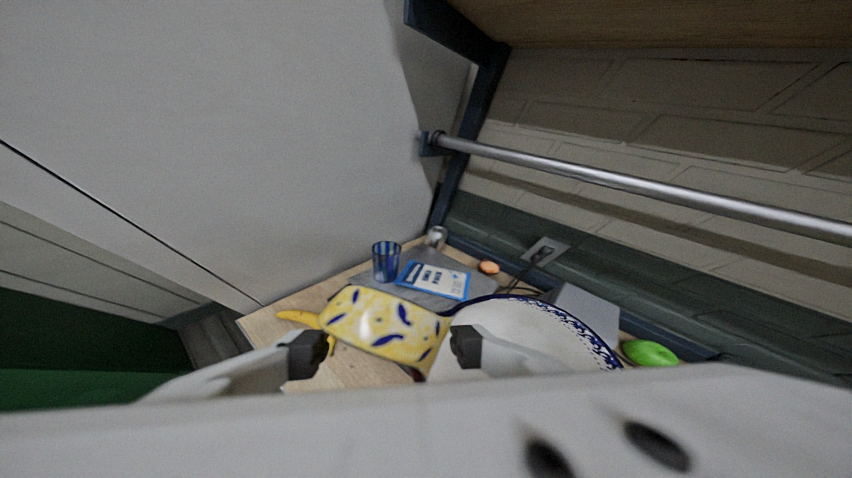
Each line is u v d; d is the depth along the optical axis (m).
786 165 0.257
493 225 0.599
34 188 0.161
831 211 0.257
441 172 0.596
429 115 0.389
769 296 0.341
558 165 0.277
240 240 0.306
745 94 0.246
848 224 0.177
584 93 0.326
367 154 0.354
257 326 0.385
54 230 0.565
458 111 0.461
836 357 0.335
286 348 0.063
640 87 0.289
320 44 0.214
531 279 0.589
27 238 0.544
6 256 0.541
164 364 0.810
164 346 0.889
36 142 0.148
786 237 0.292
